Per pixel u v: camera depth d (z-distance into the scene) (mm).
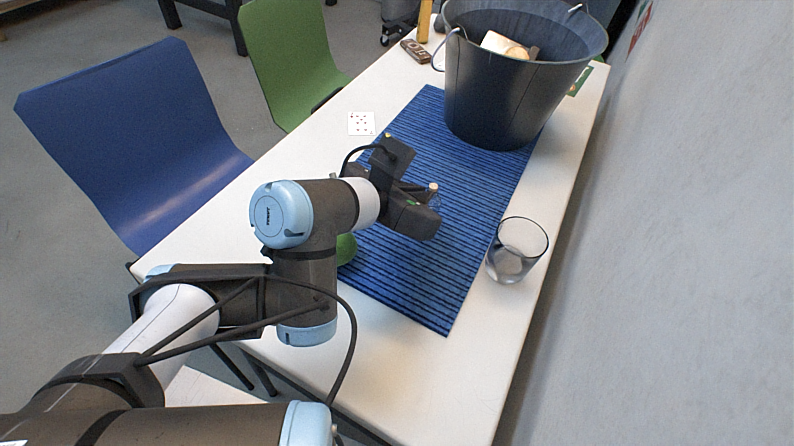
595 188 793
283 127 1277
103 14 2687
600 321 439
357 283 615
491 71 686
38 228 1517
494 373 542
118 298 1353
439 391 521
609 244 535
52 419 175
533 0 837
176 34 2576
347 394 511
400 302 598
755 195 268
